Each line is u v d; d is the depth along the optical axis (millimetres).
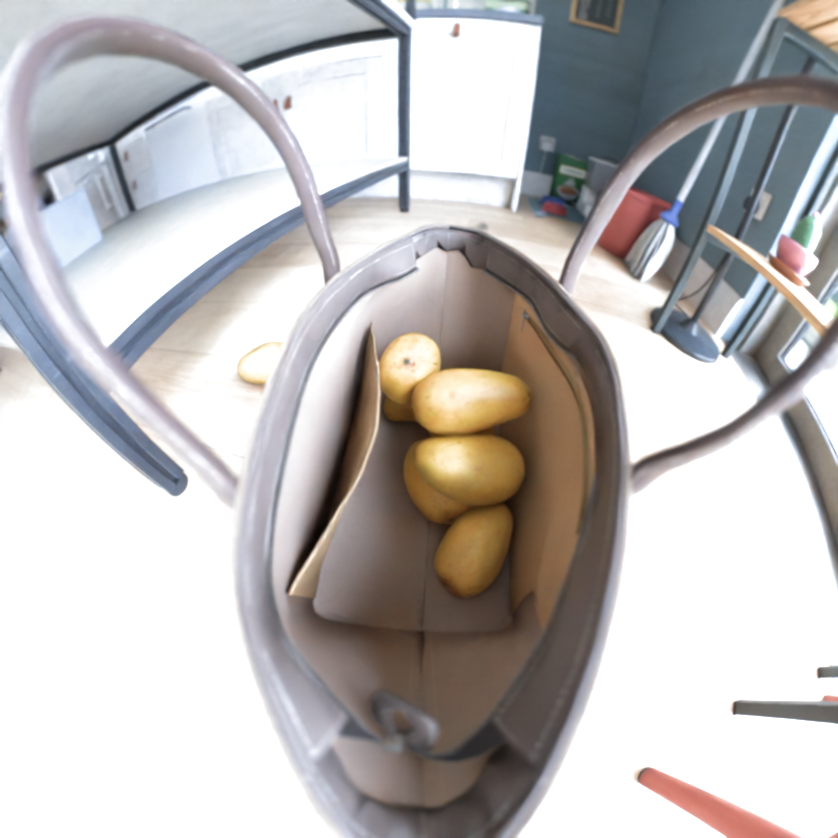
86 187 966
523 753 66
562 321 220
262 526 125
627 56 645
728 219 533
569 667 84
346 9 323
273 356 426
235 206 465
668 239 666
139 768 111
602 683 224
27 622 160
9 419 398
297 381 184
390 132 965
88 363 52
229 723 185
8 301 85
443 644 237
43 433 382
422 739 87
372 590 292
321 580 295
